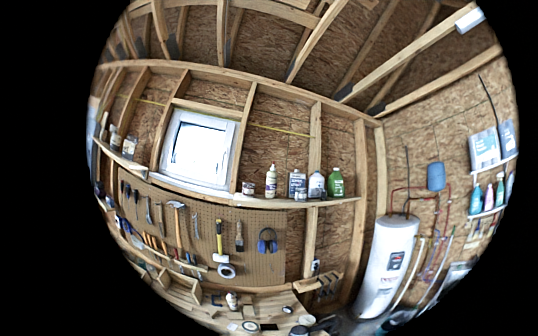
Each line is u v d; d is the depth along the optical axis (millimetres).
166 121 583
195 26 642
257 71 1148
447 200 576
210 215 539
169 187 472
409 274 469
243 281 426
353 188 1238
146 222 254
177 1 235
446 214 523
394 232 666
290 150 1063
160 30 326
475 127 425
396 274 443
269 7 499
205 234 476
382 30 909
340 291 740
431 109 941
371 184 1376
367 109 1660
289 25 872
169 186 474
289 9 520
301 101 1192
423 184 894
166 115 572
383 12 751
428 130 963
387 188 1299
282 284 517
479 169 277
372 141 1595
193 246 397
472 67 316
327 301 625
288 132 1001
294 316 212
